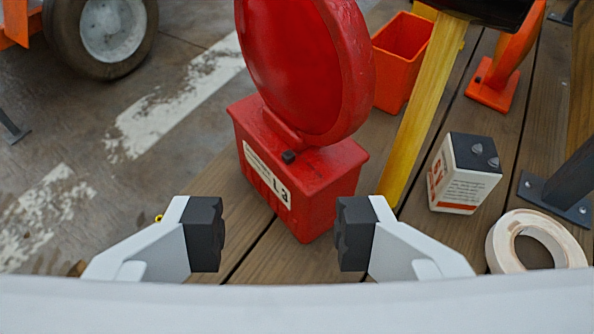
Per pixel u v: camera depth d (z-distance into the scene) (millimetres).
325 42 241
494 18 217
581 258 391
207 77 1713
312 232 419
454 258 74
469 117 590
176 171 1338
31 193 1261
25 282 54
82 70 1475
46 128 1498
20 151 1406
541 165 520
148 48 1752
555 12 875
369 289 57
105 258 72
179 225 87
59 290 53
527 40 500
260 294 56
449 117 589
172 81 1699
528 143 552
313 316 51
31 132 1483
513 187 493
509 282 57
